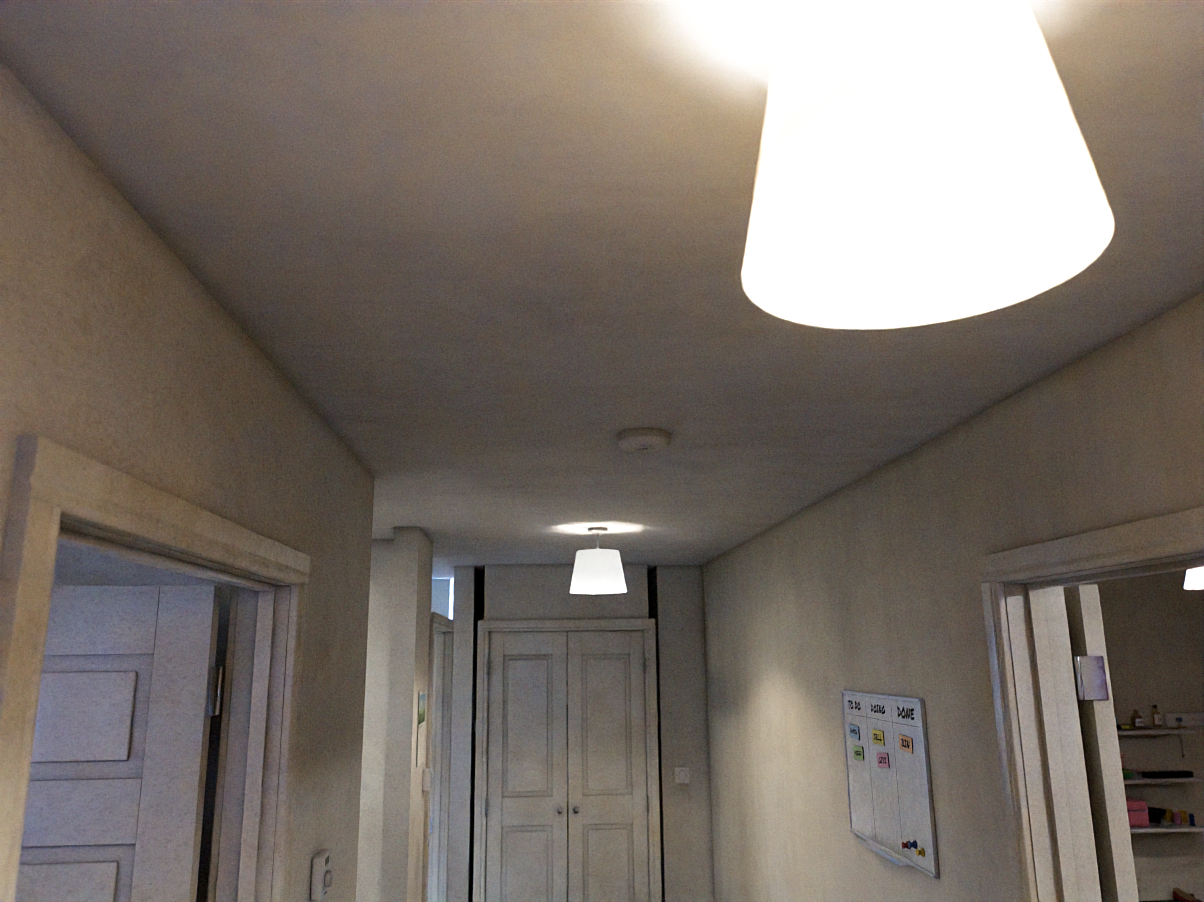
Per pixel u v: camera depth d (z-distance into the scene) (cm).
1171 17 76.5
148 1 73.3
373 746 387.2
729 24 76.7
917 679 235.7
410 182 101.6
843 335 152.2
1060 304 139.6
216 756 177.4
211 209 107.2
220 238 114.6
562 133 92.4
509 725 503.6
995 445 196.2
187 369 123.5
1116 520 155.2
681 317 143.2
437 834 477.7
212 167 98.1
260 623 172.7
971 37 54.3
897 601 248.9
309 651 190.9
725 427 213.0
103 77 82.7
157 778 160.5
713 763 504.1
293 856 178.9
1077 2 74.6
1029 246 67.0
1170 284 132.4
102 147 94.0
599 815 496.1
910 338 154.0
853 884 282.3
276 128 91.0
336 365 164.8
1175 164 99.7
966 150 51.0
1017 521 187.1
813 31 59.7
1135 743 525.6
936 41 54.3
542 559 498.6
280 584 172.7
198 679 164.9
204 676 165.1
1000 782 193.5
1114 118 90.9
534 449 233.4
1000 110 52.3
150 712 162.8
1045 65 56.1
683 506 325.8
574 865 489.5
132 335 106.7
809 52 59.4
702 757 516.3
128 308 105.6
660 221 111.4
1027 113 52.7
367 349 156.4
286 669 172.7
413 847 356.6
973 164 50.6
